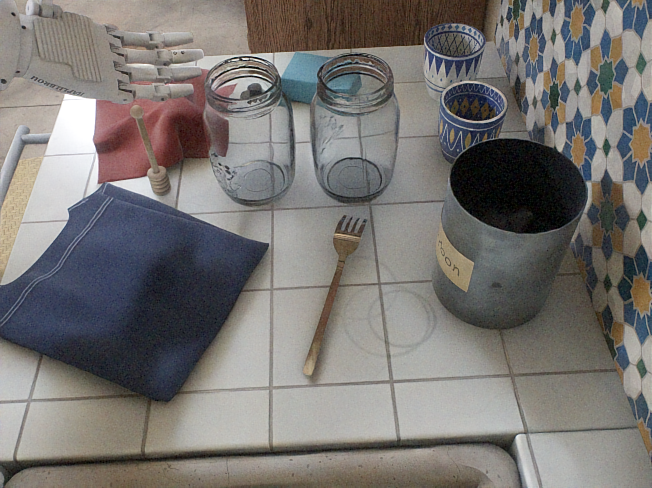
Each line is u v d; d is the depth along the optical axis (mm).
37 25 559
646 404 481
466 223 478
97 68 587
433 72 724
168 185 671
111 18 2454
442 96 652
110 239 623
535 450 489
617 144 506
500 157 537
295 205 659
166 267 595
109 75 598
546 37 645
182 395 527
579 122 576
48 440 506
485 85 663
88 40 591
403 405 516
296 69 753
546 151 517
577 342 547
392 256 612
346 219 644
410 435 500
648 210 464
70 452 500
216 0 2513
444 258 533
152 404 523
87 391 532
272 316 573
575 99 582
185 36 661
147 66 821
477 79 782
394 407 515
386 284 592
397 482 488
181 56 654
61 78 566
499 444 516
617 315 521
